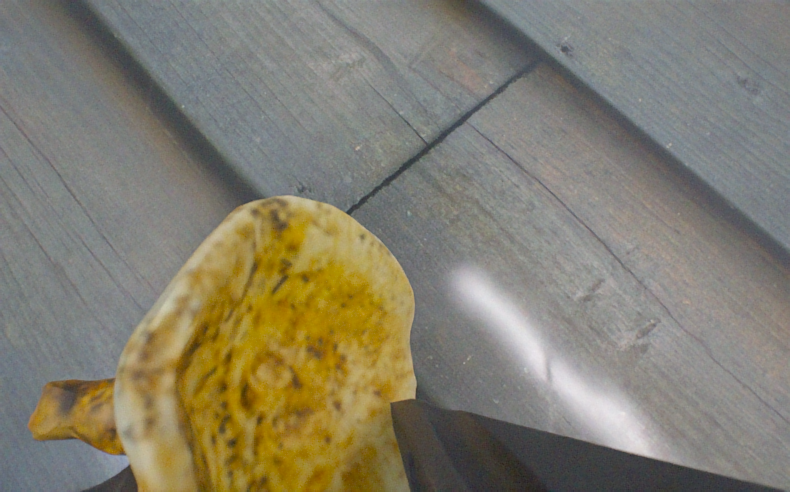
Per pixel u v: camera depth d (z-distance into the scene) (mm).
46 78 216
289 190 201
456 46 228
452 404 175
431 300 187
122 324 181
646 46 231
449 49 227
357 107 215
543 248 195
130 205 197
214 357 55
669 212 202
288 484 65
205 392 55
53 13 228
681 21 237
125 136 207
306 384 70
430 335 183
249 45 225
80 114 210
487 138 212
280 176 203
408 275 190
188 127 210
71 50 221
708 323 187
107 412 72
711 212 203
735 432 174
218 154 206
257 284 60
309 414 70
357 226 72
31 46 221
